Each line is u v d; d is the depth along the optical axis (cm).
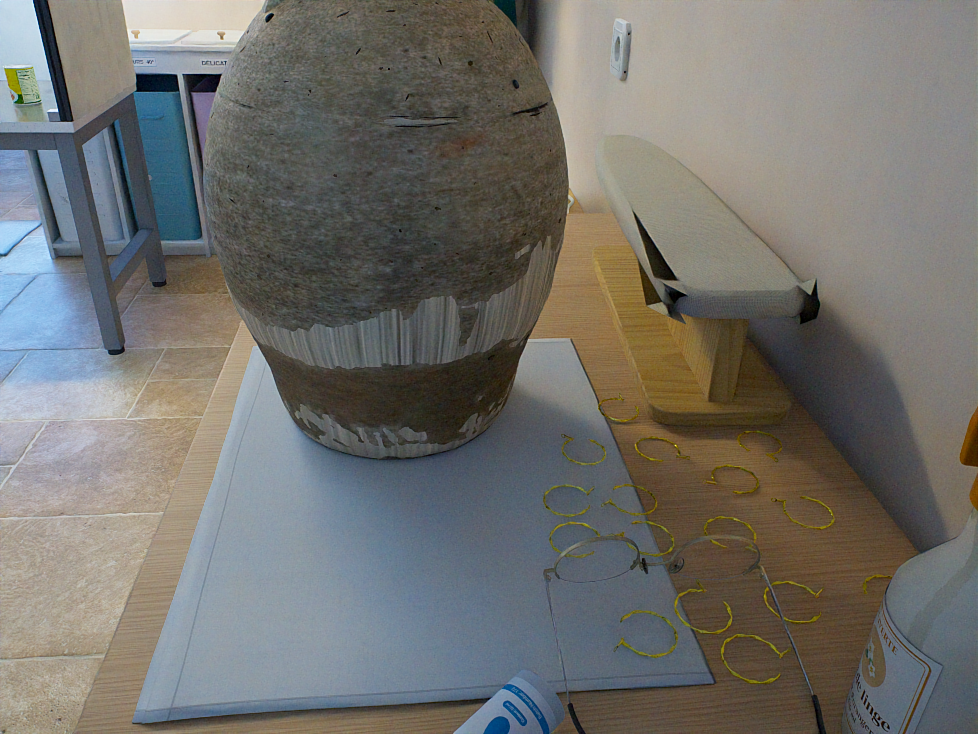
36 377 240.5
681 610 47.5
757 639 45.5
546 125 51.4
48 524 184.0
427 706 41.4
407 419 56.4
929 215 53.2
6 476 199.0
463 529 53.1
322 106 45.3
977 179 48.6
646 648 44.8
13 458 205.4
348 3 46.6
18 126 217.0
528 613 46.8
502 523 53.7
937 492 53.0
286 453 60.0
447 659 43.8
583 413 65.9
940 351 52.3
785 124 73.5
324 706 41.0
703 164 94.6
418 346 51.2
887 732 36.4
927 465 53.9
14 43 260.9
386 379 53.2
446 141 46.1
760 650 45.1
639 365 70.6
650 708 41.7
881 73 58.3
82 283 300.6
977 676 32.6
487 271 50.0
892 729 36.1
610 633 45.6
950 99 50.8
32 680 147.1
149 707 40.8
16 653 152.2
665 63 107.9
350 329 50.2
